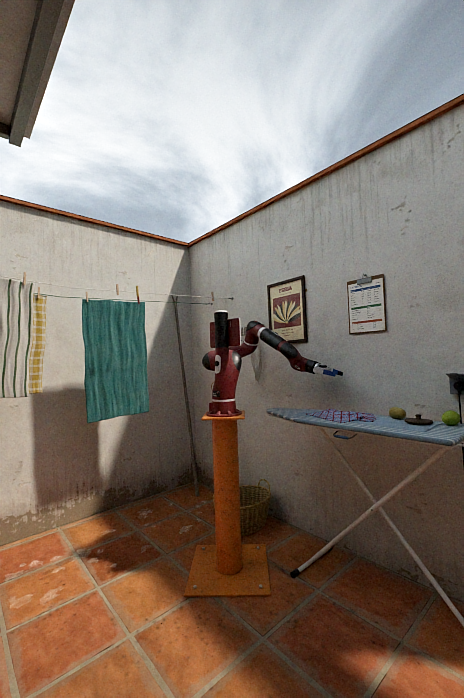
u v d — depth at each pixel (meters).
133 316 2.512
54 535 2.286
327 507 2.100
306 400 2.221
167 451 3.040
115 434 2.724
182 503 2.735
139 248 2.948
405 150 1.728
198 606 1.577
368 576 1.750
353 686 1.169
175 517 2.492
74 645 1.380
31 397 2.335
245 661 1.279
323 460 2.121
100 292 2.696
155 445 2.961
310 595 1.626
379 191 1.834
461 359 1.542
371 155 1.868
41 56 1.125
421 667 1.231
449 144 1.575
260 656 1.299
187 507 2.656
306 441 2.223
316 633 1.399
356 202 1.939
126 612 1.554
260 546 2.042
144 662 1.292
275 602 1.585
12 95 1.352
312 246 2.178
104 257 2.732
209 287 3.056
